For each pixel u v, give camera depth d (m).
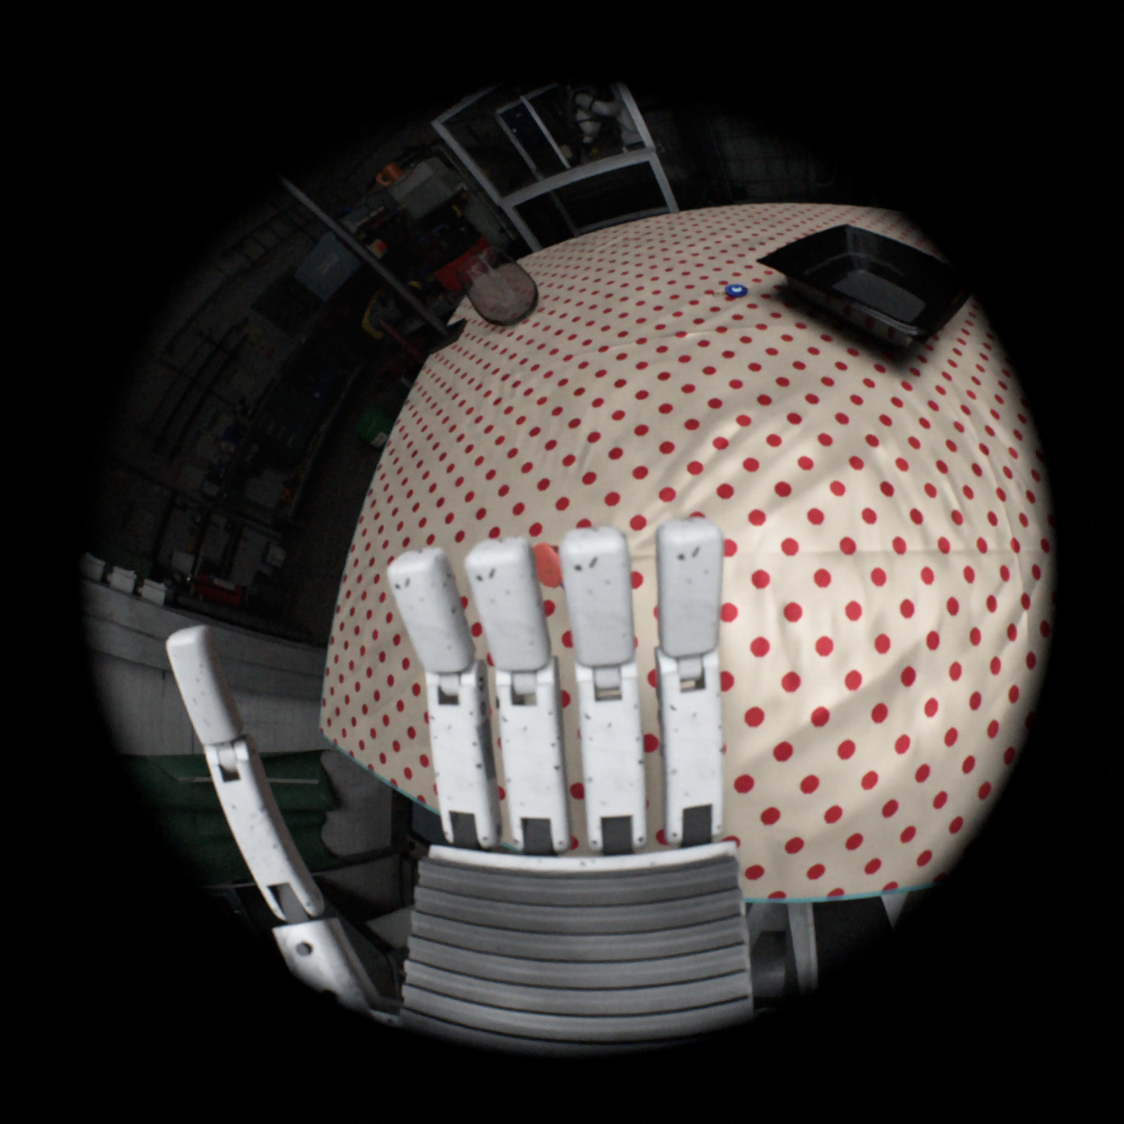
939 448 0.139
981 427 0.117
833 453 0.182
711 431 0.228
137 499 1.264
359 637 0.333
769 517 0.193
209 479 1.894
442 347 0.473
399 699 0.280
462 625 0.082
